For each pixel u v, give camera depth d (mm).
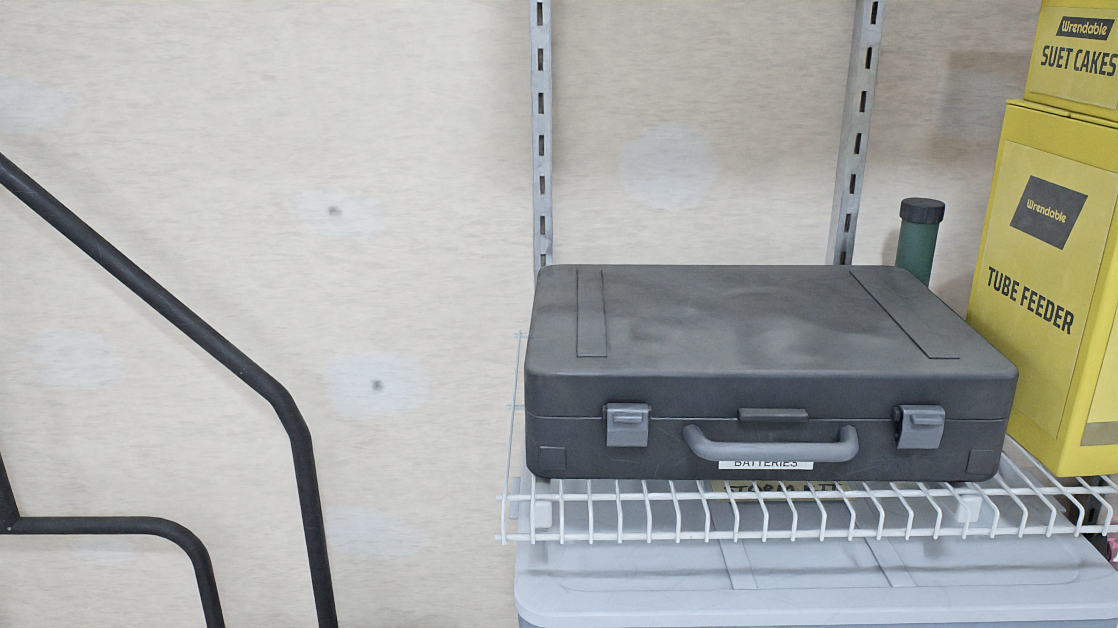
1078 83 709
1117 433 732
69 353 1130
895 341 762
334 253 1078
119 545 1253
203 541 1251
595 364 721
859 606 761
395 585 1285
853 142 998
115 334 1119
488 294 1101
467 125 1016
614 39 979
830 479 742
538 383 714
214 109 1006
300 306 1106
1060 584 785
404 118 1012
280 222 1061
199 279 1090
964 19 973
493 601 1298
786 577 803
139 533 1170
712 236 1073
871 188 1050
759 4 965
